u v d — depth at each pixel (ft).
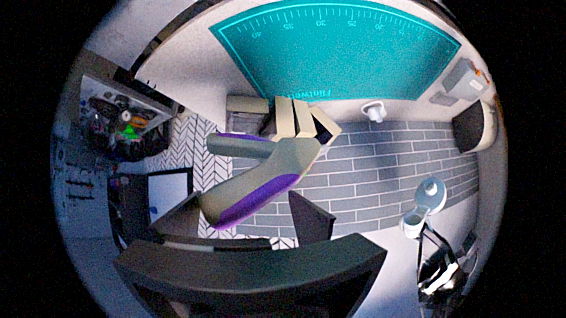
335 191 1.623
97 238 2.911
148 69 0.512
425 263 0.331
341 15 0.365
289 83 0.959
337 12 0.352
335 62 0.717
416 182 1.316
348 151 1.637
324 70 0.805
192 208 0.302
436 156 1.227
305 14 0.394
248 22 0.431
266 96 1.117
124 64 0.316
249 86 0.973
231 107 1.032
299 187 1.742
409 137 1.408
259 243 0.177
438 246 0.302
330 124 1.220
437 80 0.529
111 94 0.824
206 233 2.032
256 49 0.620
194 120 2.409
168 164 2.494
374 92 0.984
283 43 0.589
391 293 1.100
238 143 0.479
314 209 0.276
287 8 0.363
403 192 1.366
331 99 1.173
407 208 1.315
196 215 0.326
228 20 0.397
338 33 0.486
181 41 0.436
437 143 1.231
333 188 1.634
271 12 0.385
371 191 1.500
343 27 0.438
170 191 2.330
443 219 1.045
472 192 0.762
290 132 1.109
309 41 0.569
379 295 1.167
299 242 0.343
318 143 0.547
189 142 2.364
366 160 1.563
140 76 0.527
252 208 0.367
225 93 1.018
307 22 0.442
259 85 0.962
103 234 3.706
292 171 0.457
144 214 2.521
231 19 0.395
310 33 0.512
